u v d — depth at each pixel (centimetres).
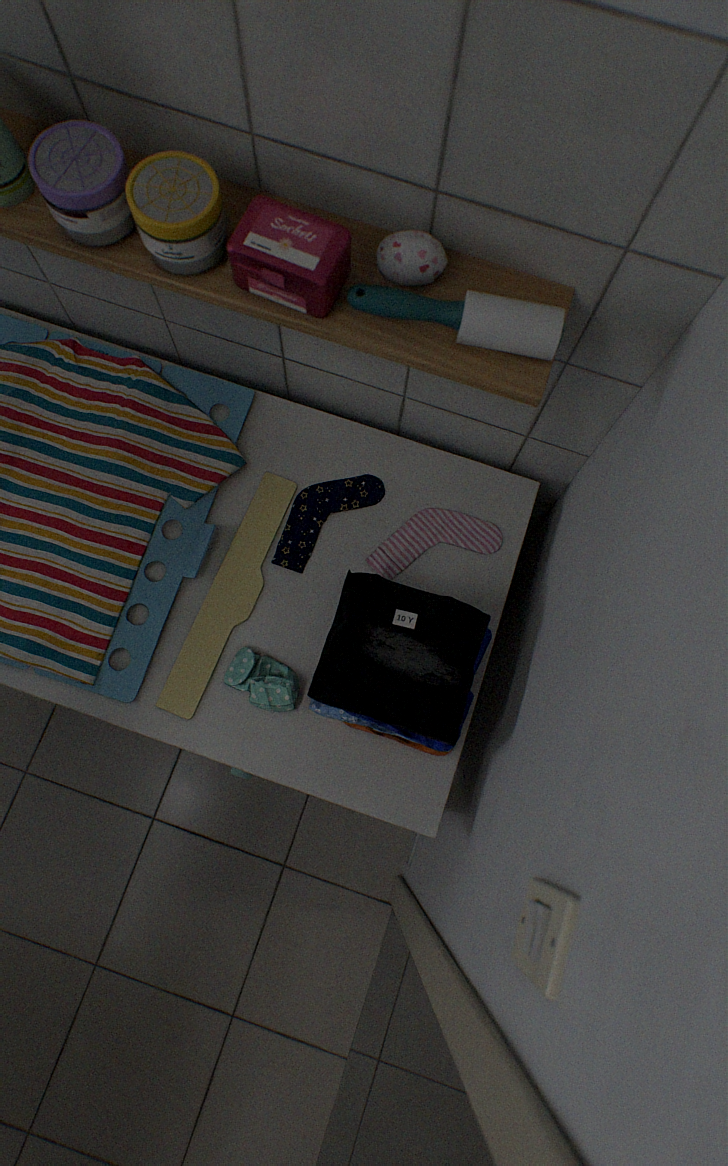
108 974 160.0
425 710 96.1
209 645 107.1
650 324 79.5
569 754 69.7
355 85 64.2
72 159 71.0
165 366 119.5
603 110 59.1
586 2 52.5
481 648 102.2
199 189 70.7
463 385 102.6
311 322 75.7
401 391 109.6
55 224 77.6
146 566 110.4
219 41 64.7
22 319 120.7
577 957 51.6
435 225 76.4
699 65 53.8
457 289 77.5
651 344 82.4
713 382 63.6
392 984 161.8
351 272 77.5
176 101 72.4
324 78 64.6
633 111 58.4
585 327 83.4
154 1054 156.4
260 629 108.6
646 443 79.3
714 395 62.2
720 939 35.2
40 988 158.8
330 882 166.9
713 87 54.8
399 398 111.7
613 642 67.6
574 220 70.0
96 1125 152.7
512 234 74.1
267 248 70.8
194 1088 155.0
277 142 72.9
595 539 88.2
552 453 111.9
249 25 62.3
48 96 77.5
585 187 66.2
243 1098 154.9
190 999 159.4
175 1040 157.2
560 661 85.5
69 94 76.2
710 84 54.7
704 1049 33.7
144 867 166.1
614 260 72.9
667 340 81.0
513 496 115.9
